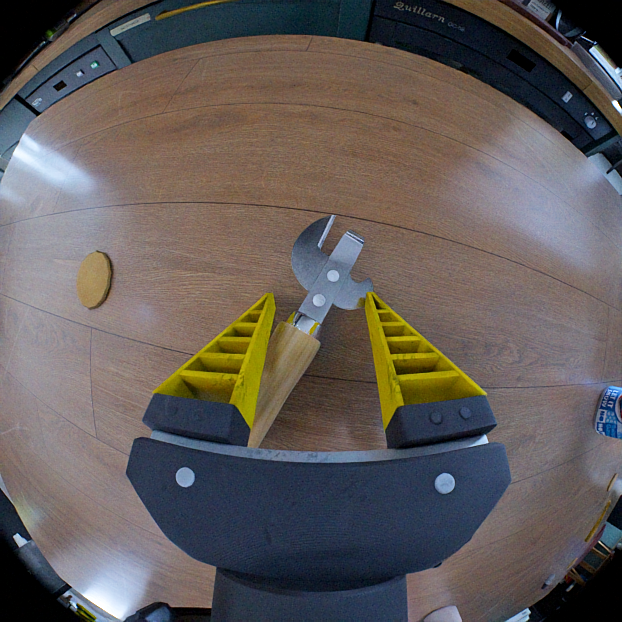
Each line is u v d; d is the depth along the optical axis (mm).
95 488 133
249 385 86
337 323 145
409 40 221
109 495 133
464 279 148
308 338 119
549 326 150
